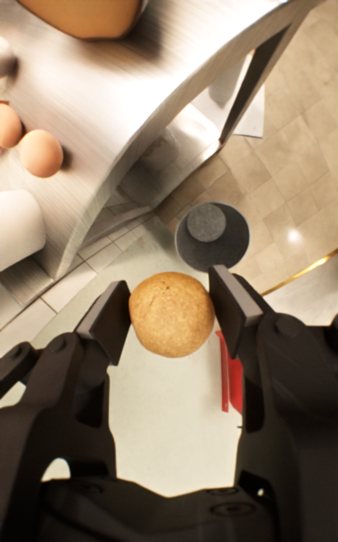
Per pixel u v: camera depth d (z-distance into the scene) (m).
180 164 0.586
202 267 0.685
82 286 0.299
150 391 0.269
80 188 0.130
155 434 0.205
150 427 0.211
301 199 0.605
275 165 0.568
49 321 0.209
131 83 0.065
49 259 0.210
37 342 0.180
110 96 0.074
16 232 0.130
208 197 0.800
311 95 0.267
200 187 0.780
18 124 0.084
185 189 0.812
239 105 0.211
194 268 0.659
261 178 0.637
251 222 0.796
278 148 0.510
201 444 0.242
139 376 0.276
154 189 0.687
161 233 0.842
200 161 0.556
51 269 0.223
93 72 0.060
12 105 0.078
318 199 0.557
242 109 0.217
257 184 0.664
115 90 0.070
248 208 0.757
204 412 0.322
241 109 0.219
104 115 0.084
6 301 0.167
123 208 0.654
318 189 0.529
